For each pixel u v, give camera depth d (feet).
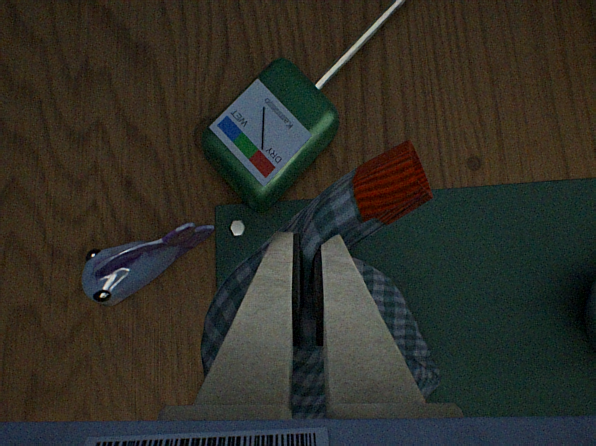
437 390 1.002
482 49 1.184
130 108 1.153
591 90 1.159
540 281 1.051
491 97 1.156
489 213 1.084
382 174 0.505
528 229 1.076
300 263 0.531
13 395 1.012
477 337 1.025
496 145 1.130
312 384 0.637
